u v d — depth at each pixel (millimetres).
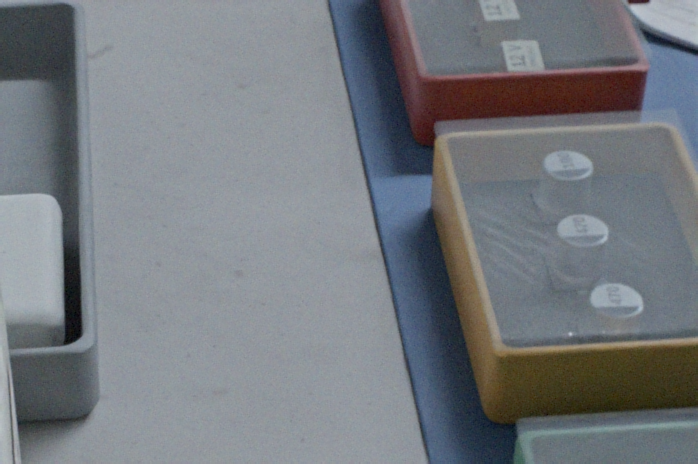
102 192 508
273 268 483
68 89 539
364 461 431
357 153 520
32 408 436
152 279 480
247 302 473
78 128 493
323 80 547
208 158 519
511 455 429
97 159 519
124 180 512
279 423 440
